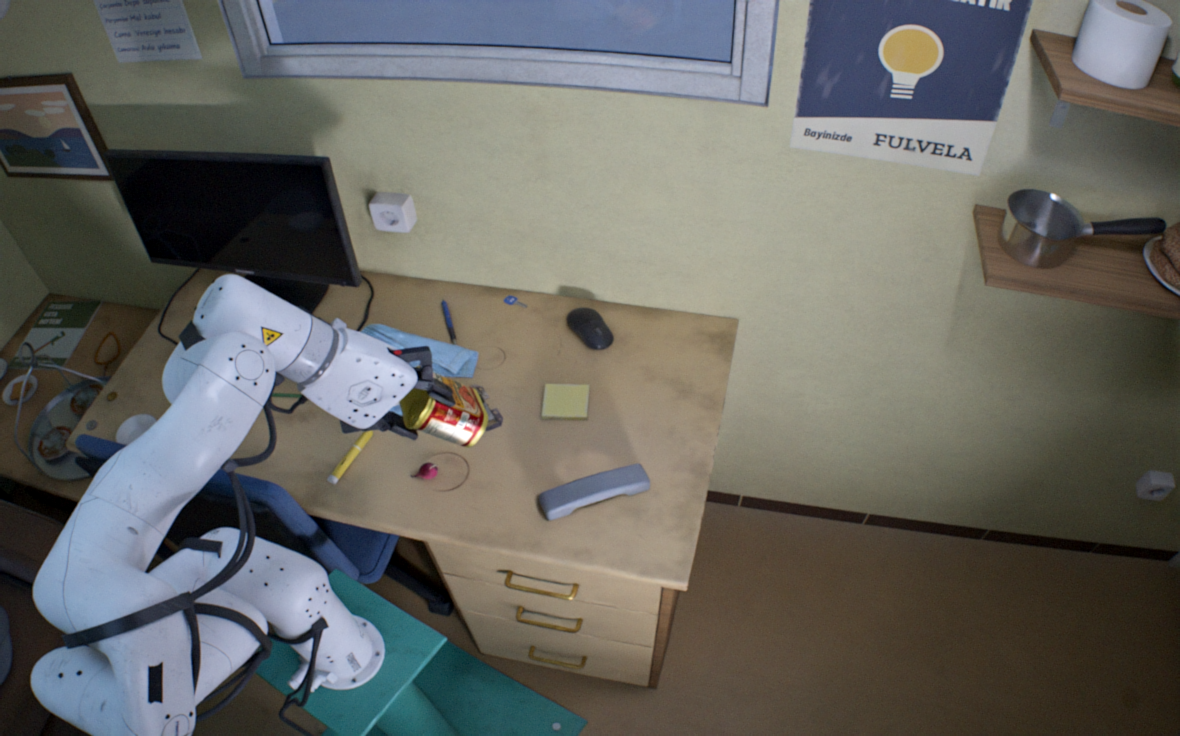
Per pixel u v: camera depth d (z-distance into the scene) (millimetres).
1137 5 795
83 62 1382
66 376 1877
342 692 1081
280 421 1432
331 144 1433
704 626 1876
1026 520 1856
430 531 1266
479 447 1374
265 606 875
